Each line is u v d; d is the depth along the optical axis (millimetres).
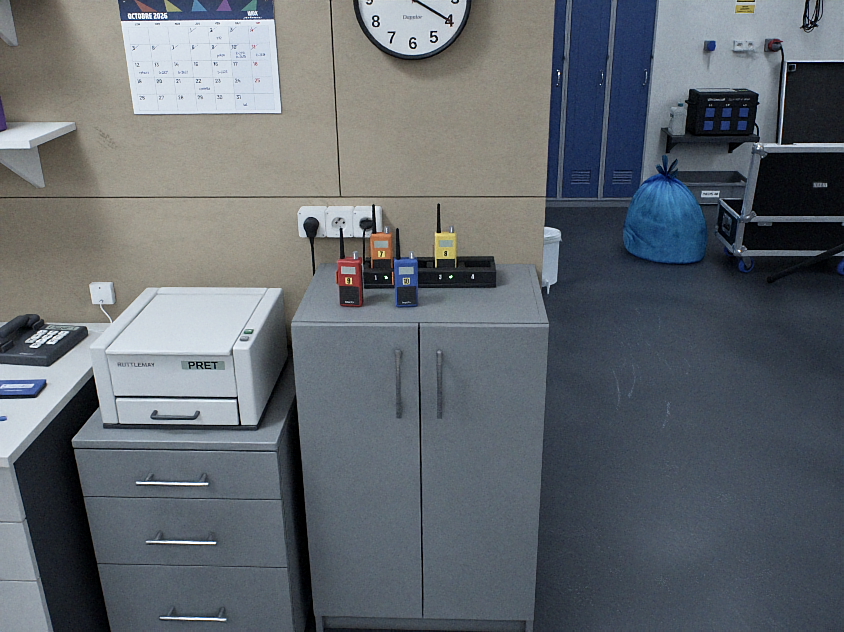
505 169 2144
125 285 2320
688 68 6211
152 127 2144
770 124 6341
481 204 2183
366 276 2057
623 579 2428
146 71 2085
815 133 6225
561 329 4102
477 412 1933
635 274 4816
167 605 2099
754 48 6091
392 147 2135
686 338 3984
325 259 2262
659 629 2243
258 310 2066
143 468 1941
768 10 6030
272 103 2102
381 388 1920
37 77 2108
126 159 2180
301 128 2127
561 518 2700
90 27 2054
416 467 1999
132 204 2227
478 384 1905
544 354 1868
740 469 2948
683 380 3583
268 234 2242
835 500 2770
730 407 3360
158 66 2079
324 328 1868
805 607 2312
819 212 4522
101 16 2043
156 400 1925
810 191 4470
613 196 6106
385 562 2114
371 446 1982
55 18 2050
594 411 3344
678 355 3813
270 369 2075
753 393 3467
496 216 2193
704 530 2633
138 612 2112
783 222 4623
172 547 2027
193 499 1969
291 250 2257
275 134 2136
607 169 6030
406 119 2106
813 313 4248
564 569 2472
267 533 1997
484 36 2020
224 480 1943
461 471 1998
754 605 2322
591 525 2664
